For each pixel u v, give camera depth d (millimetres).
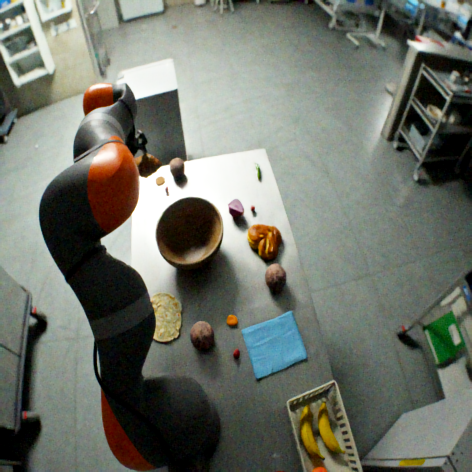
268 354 958
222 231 1074
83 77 3433
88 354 1800
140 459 467
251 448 808
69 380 1701
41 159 2905
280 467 771
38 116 3424
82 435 1521
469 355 1512
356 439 1462
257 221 1251
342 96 3262
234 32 4324
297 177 2551
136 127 1964
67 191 441
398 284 1968
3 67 2905
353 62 3788
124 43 4399
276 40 4127
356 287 1983
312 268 2082
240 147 2777
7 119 3224
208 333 942
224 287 1101
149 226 1261
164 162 2267
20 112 3470
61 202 441
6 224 2435
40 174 2771
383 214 2311
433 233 2187
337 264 2088
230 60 3761
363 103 3195
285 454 791
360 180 2520
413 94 2282
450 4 4461
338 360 1728
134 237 1234
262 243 1137
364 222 2275
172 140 2136
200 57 3852
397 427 1366
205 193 1344
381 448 1297
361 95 3292
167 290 1102
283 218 1255
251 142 2811
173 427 478
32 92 3327
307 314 1029
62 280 2099
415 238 2170
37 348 1808
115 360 465
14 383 1427
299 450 728
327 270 2067
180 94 3335
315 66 3663
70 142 3010
